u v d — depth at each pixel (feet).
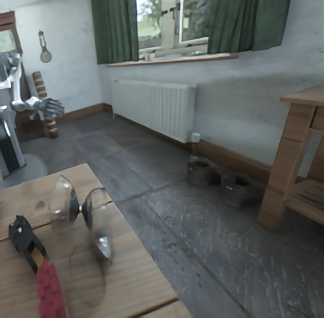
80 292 0.692
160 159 3.595
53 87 6.826
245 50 2.255
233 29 2.252
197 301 1.607
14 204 1.252
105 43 5.532
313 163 1.903
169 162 3.445
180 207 2.507
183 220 2.324
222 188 2.412
